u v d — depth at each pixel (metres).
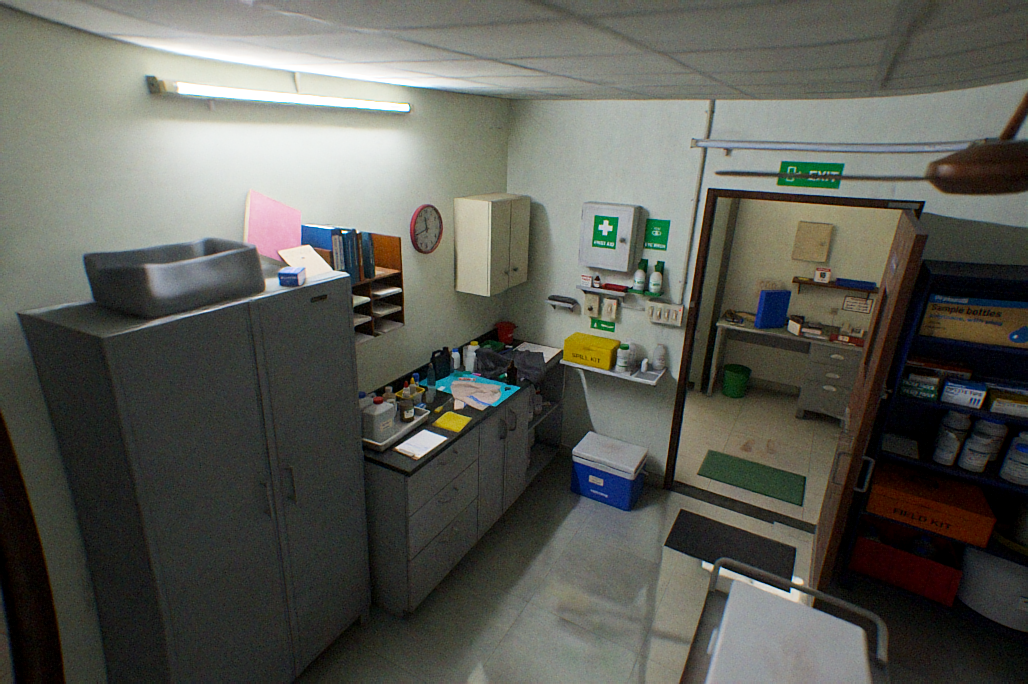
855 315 5.119
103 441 1.704
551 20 1.058
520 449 3.611
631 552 3.411
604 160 3.558
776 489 4.071
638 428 3.991
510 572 3.224
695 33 1.155
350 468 2.503
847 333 4.985
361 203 2.780
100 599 2.050
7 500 1.806
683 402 3.811
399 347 3.257
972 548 2.885
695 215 3.386
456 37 1.299
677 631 2.888
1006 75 2.352
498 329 4.101
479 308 3.950
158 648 1.933
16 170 1.663
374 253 2.879
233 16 1.176
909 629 3.005
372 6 0.999
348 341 2.329
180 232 2.047
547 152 3.729
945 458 2.843
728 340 5.733
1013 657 2.973
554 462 4.291
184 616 1.931
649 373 3.636
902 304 2.200
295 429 2.180
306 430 2.230
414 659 2.690
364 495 2.627
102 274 1.648
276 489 2.154
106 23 1.505
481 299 3.950
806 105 2.961
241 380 1.927
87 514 1.909
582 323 3.966
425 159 3.133
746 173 1.496
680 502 3.890
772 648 1.403
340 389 2.346
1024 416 2.674
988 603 2.977
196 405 1.803
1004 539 2.898
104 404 1.631
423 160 3.120
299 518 2.296
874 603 3.133
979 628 3.083
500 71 2.009
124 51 1.814
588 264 3.673
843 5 0.931
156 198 1.955
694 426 4.911
